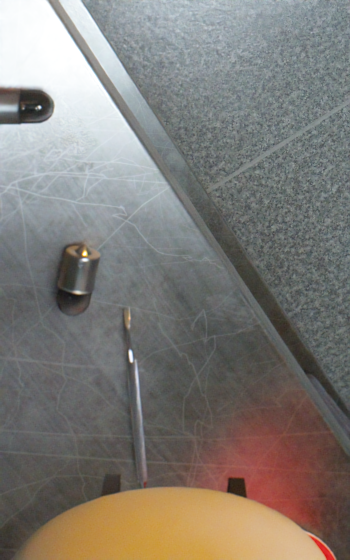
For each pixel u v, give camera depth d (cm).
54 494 41.3
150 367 41.5
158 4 125.5
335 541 45.5
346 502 45.3
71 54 38.4
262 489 44.0
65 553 17.2
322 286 138.5
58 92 38.5
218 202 132.2
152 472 42.4
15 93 36.9
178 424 42.3
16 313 39.6
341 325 140.4
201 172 130.9
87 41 104.5
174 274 41.1
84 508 18.7
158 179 40.2
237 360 42.5
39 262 39.5
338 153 135.7
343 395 142.5
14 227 38.9
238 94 130.4
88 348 40.6
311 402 43.9
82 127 39.0
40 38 38.0
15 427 40.4
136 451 41.3
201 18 127.3
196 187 110.5
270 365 43.0
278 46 130.7
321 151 135.0
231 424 43.0
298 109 133.0
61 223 39.4
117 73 105.9
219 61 128.9
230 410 42.9
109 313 40.6
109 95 39.1
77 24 103.9
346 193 137.0
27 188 38.8
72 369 40.6
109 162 39.5
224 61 129.1
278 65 131.2
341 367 141.6
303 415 43.9
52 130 38.7
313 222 136.5
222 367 42.4
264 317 45.4
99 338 40.7
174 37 126.8
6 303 39.4
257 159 132.8
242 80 130.2
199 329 41.8
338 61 133.4
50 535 18.1
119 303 40.7
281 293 137.0
